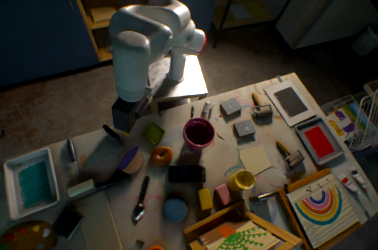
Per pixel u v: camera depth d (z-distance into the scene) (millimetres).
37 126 1628
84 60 1741
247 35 2432
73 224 711
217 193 827
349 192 933
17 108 1669
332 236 807
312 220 824
